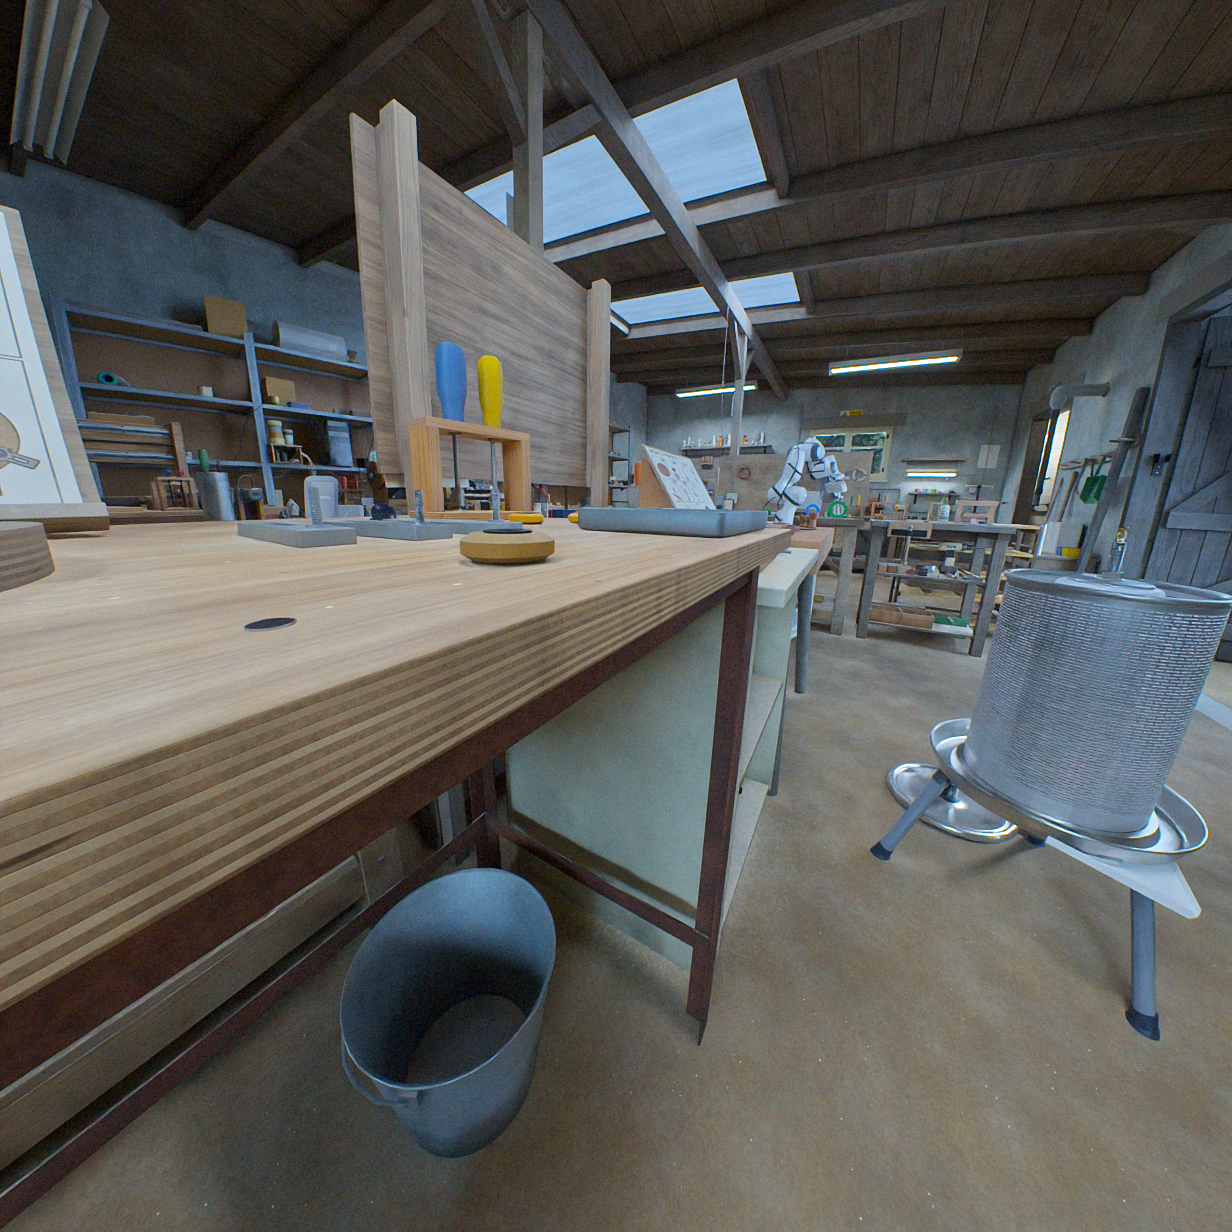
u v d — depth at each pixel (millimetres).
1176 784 1317
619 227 2825
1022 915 886
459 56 1677
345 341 3765
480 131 2086
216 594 109
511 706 95
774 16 1417
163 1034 542
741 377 3975
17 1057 54
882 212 2440
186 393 2999
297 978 589
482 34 1138
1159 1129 534
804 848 1085
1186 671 633
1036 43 1377
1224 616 616
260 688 55
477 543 161
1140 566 2701
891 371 5329
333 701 60
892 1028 687
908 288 3278
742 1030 690
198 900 73
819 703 1908
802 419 6168
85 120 1971
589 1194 503
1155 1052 625
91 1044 476
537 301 1067
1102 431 3047
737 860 936
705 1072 633
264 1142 530
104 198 2498
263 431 3108
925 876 995
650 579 153
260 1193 483
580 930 863
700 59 1574
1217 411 2324
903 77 1598
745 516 378
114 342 2663
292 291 3393
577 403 1278
